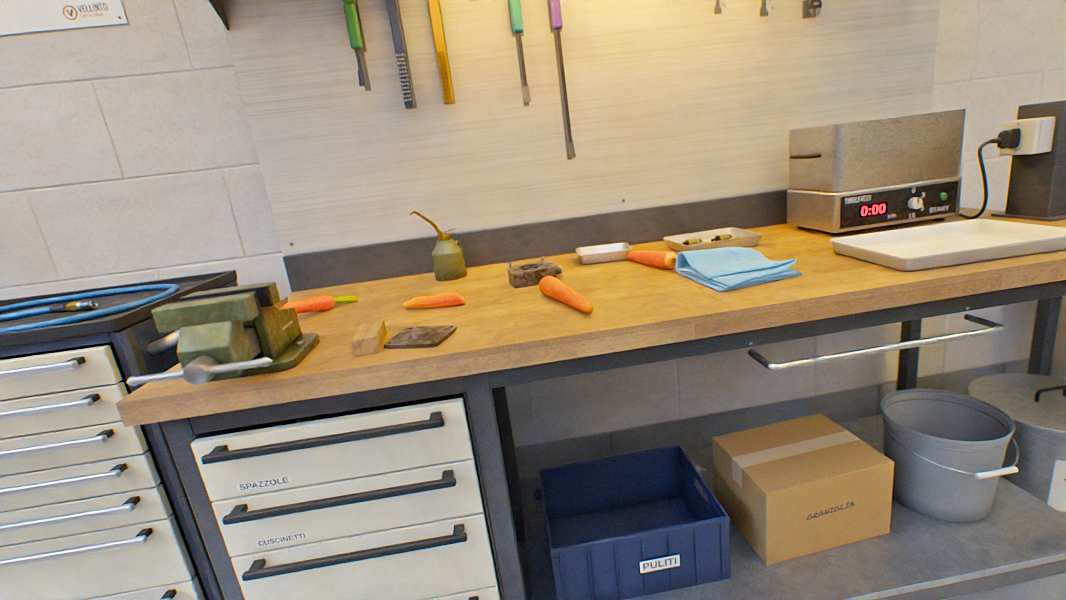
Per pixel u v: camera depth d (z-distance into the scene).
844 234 1.258
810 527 1.158
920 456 1.190
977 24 1.520
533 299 1.014
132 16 1.259
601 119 1.367
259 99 1.256
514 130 1.347
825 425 1.334
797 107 1.423
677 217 1.451
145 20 1.265
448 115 1.318
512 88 1.321
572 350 0.793
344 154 1.311
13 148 1.298
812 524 1.157
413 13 1.250
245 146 1.362
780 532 1.144
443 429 0.822
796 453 1.233
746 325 0.819
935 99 1.561
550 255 1.434
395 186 1.346
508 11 1.274
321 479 0.818
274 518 0.825
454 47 1.280
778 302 0.818
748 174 1.453
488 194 1.380
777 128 1.430
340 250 1.362
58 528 0.983
